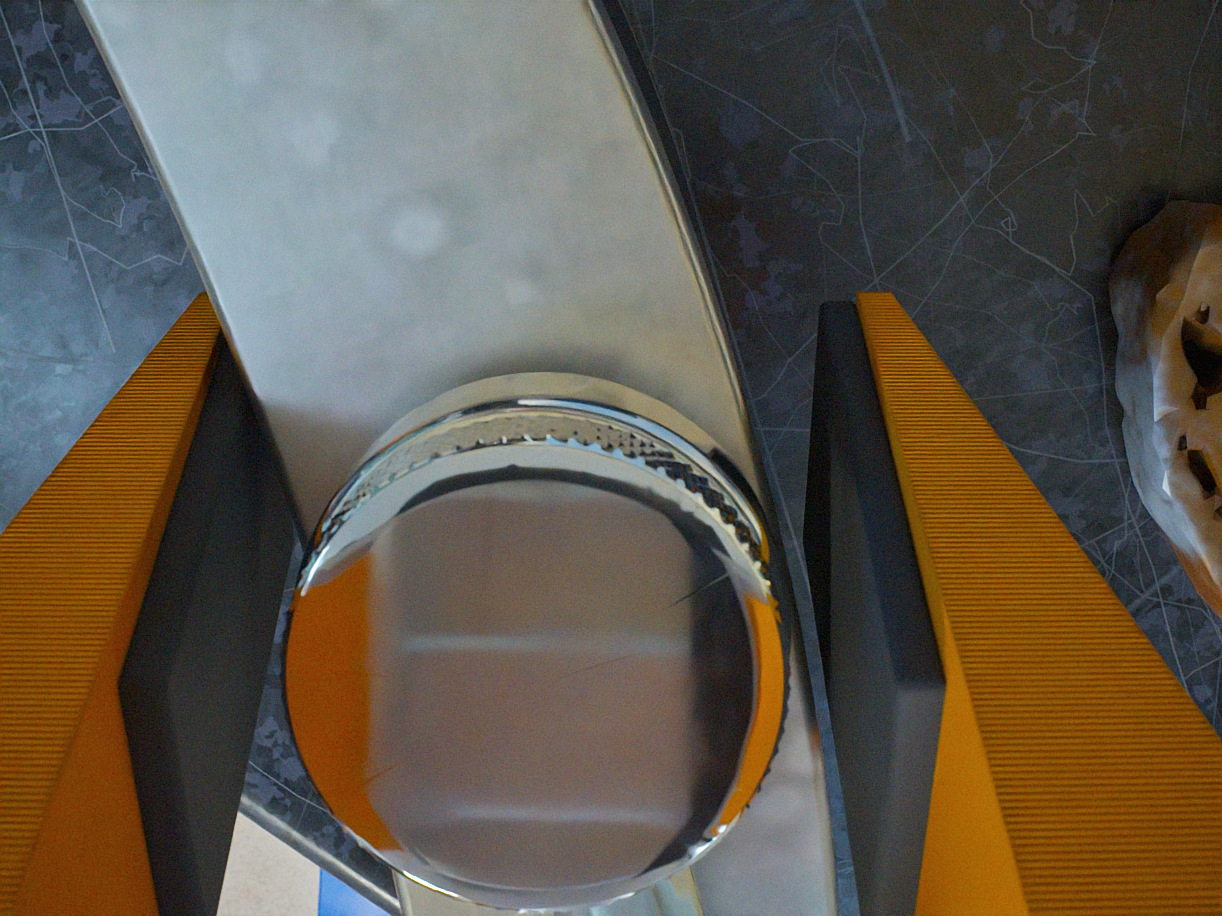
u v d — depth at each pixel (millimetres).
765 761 83
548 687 82
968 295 201
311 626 81
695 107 196
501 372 94
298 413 95
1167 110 196
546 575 81
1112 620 78
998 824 68
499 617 81
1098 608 78
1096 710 72
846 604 93
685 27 195
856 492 90
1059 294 200
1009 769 69
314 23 91
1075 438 204
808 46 195
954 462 89
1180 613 208
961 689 75
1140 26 194
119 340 203
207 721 86
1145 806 68
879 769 83
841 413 95
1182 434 189
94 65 196
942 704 79
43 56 196
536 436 80
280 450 95
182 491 89
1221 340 189
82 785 72
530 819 83
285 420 95
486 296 94
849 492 92
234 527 93
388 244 93
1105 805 68
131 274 201
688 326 94
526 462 80
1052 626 77
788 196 198
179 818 81
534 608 81
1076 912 63
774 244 200
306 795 214
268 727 213
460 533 80
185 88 91
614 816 83
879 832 82
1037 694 73
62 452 206
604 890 84
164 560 84
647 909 95
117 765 78
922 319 201
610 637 81
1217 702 211
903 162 197
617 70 91
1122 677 74
